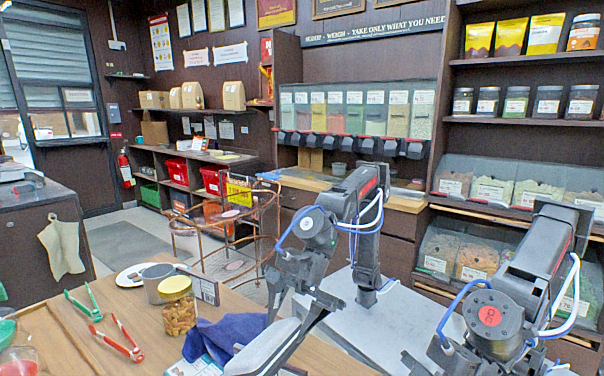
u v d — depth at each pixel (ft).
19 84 9.865
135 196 13.277
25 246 5.292
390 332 2.606
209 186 9.982
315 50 7.538
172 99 10.782
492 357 1.195
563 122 4.456
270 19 8.180
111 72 11.490
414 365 1.387
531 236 1.586
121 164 12.301
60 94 10.762
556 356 4.309
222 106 10.271
